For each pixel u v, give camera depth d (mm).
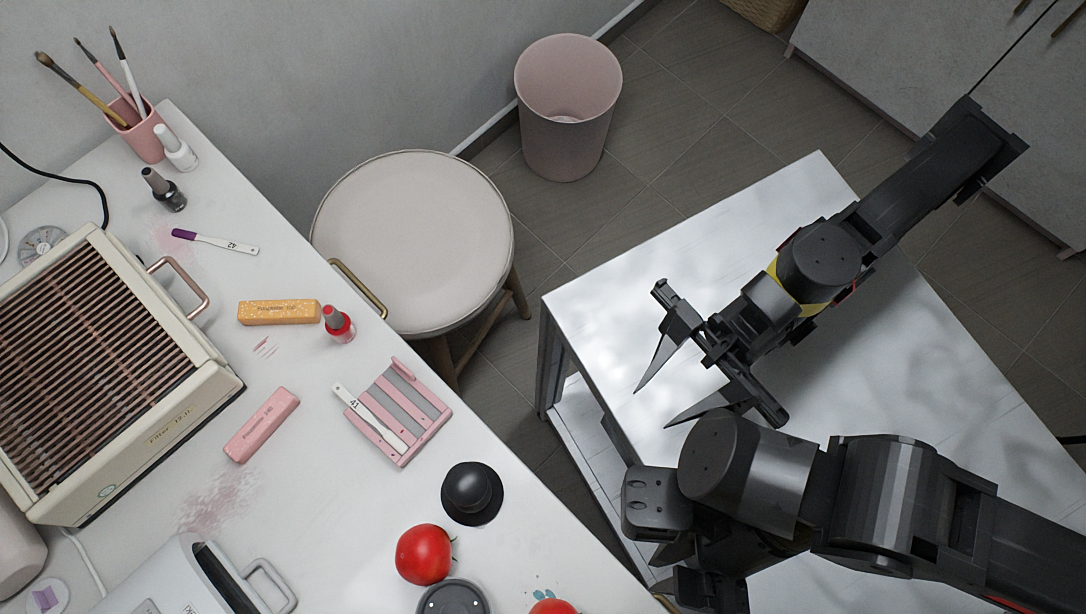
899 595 843
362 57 1279
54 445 786
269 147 1265
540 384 1366
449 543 761
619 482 1425
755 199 1022
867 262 738
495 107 1770
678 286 976
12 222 942
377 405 837
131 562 798
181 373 776
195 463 835
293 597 771
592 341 950
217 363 790
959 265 1747
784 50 1968
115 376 779
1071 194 1591
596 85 1730
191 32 984
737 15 2009
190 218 944
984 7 1452
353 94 1333
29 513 726
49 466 745
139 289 808
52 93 900
